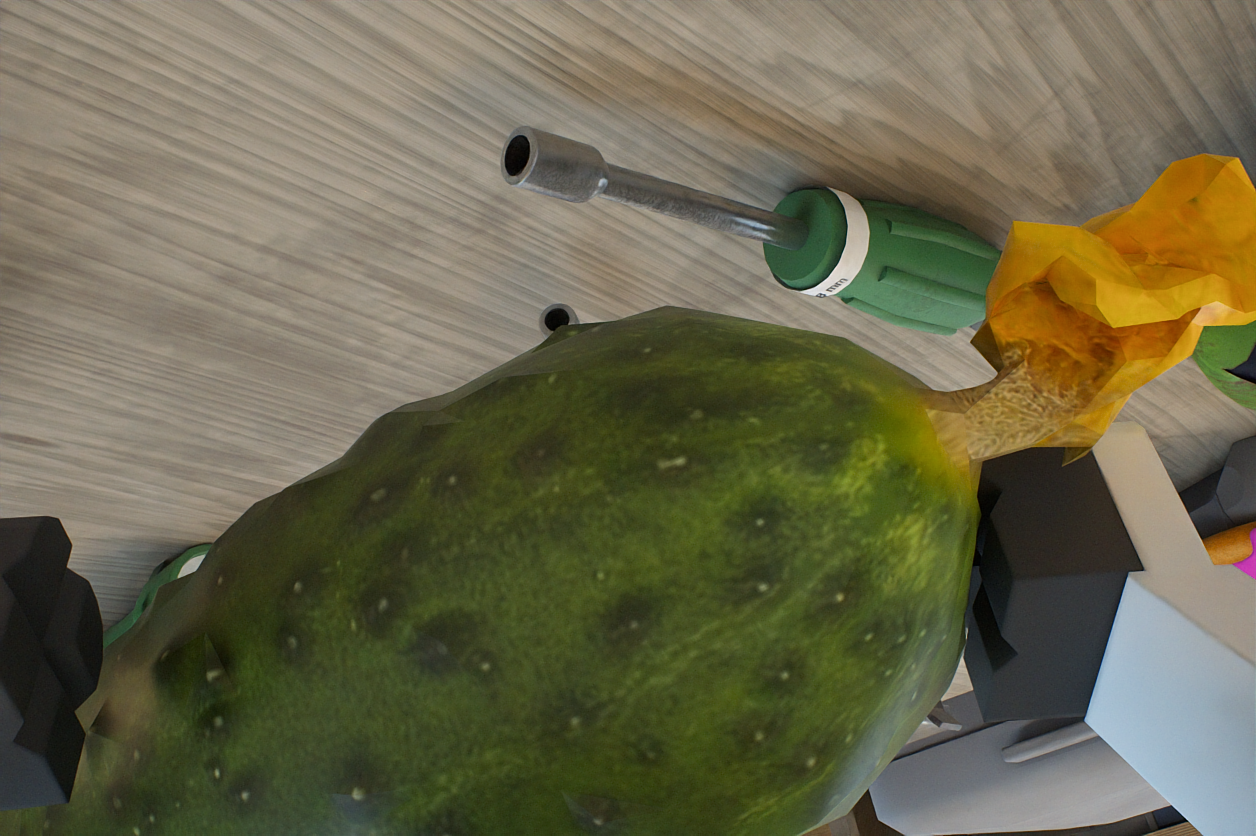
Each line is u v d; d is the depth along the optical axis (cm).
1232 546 67.5
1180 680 10.3
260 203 34.4
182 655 11.7
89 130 30.6
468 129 33.7
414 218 36.4
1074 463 11.1
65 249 34.2
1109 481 10.9
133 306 37.1
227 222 34.7
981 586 11.5
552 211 37.6
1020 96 37.8
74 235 33.8
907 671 9.8
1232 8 36.5
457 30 30.5
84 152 31.2
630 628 9.3
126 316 37.4
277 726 10.8
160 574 51.4
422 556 10.1
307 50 30.0
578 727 9.5
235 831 11.1
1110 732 11.3
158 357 39.6
